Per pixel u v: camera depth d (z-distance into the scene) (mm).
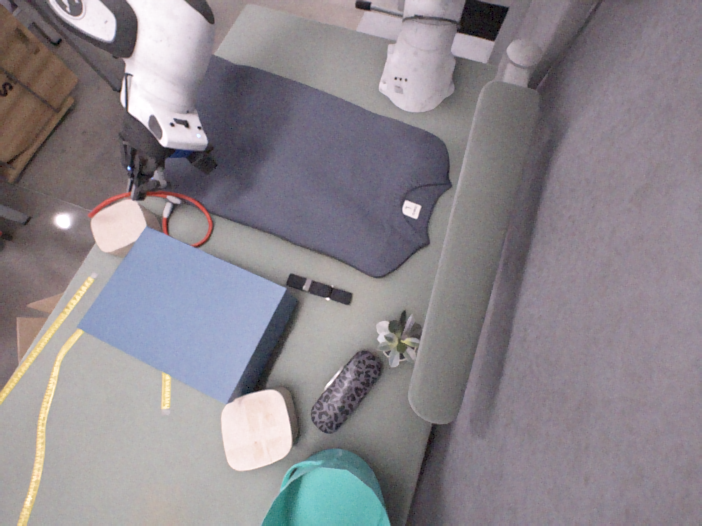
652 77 336
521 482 324
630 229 292
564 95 573
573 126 491
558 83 628
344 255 578
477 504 394
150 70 379
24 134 1577
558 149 518
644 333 240
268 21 795
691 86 277
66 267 1459
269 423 473
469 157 488
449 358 400
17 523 493
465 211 458
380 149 634
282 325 554
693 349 201
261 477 506
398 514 488
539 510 286
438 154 635
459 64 745
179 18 346
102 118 1702
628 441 223
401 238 605
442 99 711
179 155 523
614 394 248
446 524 460
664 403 207
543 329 380
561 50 631
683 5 326
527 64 576
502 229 449
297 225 587
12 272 1457
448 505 475
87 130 1681
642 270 262
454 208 469
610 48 456
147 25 348
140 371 556
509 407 397
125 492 503
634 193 303
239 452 463
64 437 528
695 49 288
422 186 647
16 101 1506
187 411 536
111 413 537
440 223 628
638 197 296
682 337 210
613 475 226
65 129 1685
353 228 589
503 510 338
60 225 1522
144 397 544
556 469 282
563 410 299
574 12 566
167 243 506
